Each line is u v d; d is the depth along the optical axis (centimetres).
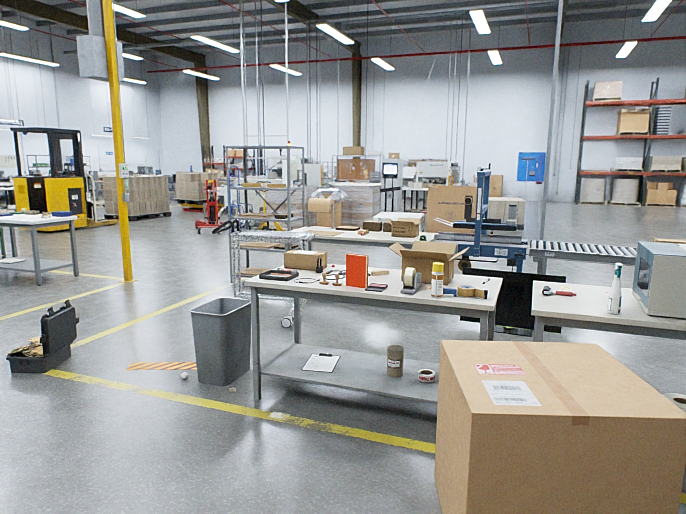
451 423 222.5
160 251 935.8
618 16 1928.7
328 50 2480.9
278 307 584.1
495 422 182.5
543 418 181.5
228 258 874.3
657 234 1217.7
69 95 2316.4
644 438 181.5
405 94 2390.5
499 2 1619.9
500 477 186.5
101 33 643.0
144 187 1422.4
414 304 304.8
